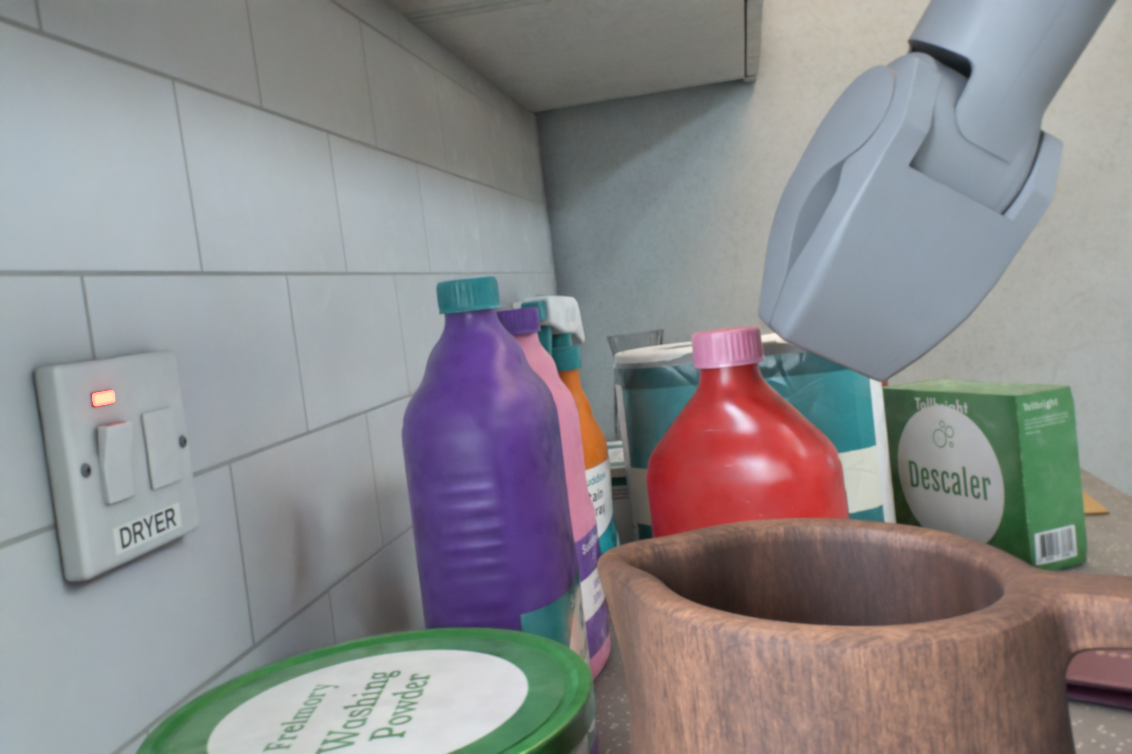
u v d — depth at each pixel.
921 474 0.905
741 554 0.324
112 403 0.443
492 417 0.501
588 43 1.131
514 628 0.505
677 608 0.256
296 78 0.697
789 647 0.235
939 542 0.305
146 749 0.336
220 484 0.546
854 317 0.457
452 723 0.328
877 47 1.451
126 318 0.481
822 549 0.326
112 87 0.491
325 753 0.318
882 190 0.432
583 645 0.561
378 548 0.751
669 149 1.514
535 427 0.516
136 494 0.454
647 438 0.870
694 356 0.503
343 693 0.366
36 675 0.402
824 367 0.827
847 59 1.460
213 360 0.552
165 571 0.490
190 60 0.564
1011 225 0.450
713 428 0.490
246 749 0.329
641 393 0.868
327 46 0.758
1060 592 0.254
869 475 0.839
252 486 0.579
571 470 0.684
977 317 1.458
